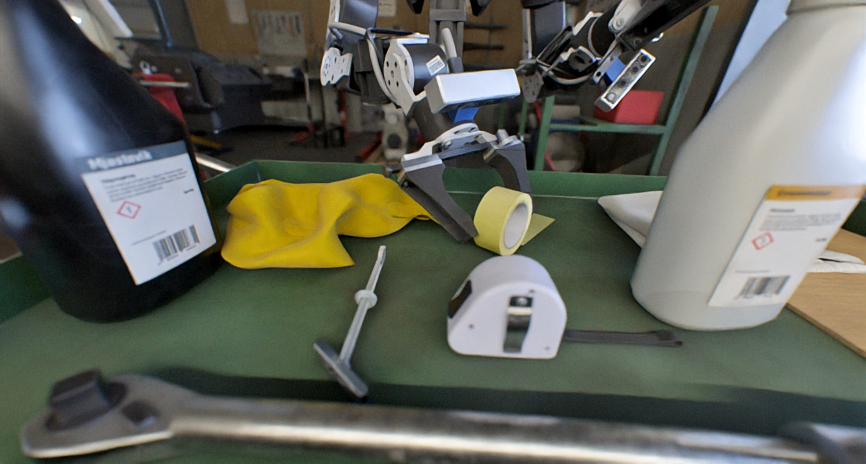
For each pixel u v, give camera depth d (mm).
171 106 1578
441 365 191
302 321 220
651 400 174
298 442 133
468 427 134
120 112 188
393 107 3102
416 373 185
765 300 208
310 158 3837
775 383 189
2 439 149
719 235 188
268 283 259
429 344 206
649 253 230
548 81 568
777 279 200
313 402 146
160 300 222
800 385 189
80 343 199
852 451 124
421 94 317
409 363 191
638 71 452
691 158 195
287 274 271
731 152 175
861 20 150
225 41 5201
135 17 9134
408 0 501
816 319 237
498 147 339
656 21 330
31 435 135
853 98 160
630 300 254
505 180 354
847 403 181
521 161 345
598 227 381
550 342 190
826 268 294
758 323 220
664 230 216
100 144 179
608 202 399
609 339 211
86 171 175
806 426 136
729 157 176
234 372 182
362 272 278
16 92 156
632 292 252
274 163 466
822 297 262
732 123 178
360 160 3363
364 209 309
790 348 215
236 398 147
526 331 180
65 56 168
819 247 194
